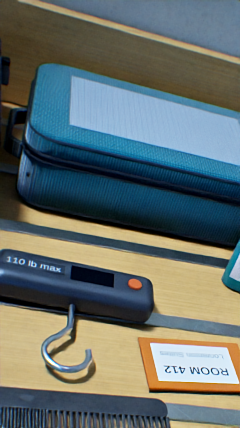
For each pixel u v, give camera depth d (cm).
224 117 72.4
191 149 63.3
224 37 78.0
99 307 51.1
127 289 51.8
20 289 49.3
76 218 62.4
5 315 49.4
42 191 59.7
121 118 63.5
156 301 56.6
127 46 73.2
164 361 50.4
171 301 57.3
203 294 59.6
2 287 49.0
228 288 61.7
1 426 41.7
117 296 51.0
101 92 66.7
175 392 49.0
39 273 49.8
